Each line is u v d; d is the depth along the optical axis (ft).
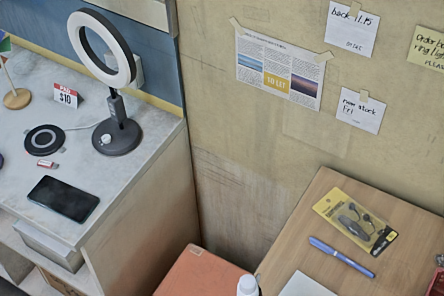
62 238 4.044
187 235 5.891
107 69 4.152
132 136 4.565
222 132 4.668
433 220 3.810
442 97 3.235
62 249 5.029
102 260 4.459
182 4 3.870
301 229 3.799
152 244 5.192
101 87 5.014
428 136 3.493
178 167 5.034
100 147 4.506
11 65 5.239
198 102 4.560
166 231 5.360
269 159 4.572
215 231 6.007
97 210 4.186
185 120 4.787
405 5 2.960
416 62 3.148
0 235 5.576
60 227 4.102
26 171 4.440
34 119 4.793
